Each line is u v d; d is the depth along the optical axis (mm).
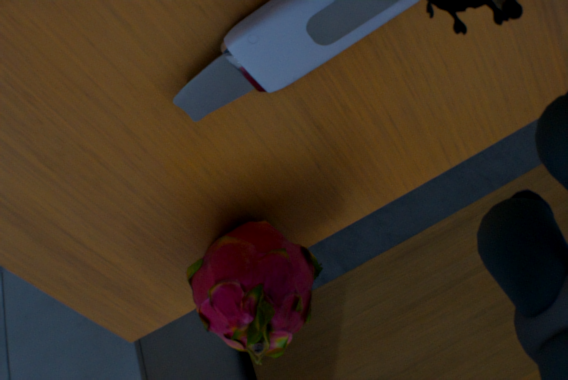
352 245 1788
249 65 366
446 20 401
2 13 324
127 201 437
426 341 1578
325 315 1726
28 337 1505
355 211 504
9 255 442
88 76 364
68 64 355
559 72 458
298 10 348
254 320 400
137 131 399
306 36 360
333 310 1723
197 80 373
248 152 435
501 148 1731
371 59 407
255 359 395
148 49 362
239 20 365
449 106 453
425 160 485
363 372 1608
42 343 1477
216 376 1618
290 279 415
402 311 1641
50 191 413
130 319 525
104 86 371
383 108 438
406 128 457
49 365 1438
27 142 383
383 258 1732
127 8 342
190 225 468
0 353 1520
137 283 497
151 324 537
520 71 447
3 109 363
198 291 438
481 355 1504
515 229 191
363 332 1658
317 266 447
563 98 179
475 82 443
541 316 190
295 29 355
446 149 482
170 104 392
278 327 399
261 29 352
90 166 408
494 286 1568
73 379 1391
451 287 1615
